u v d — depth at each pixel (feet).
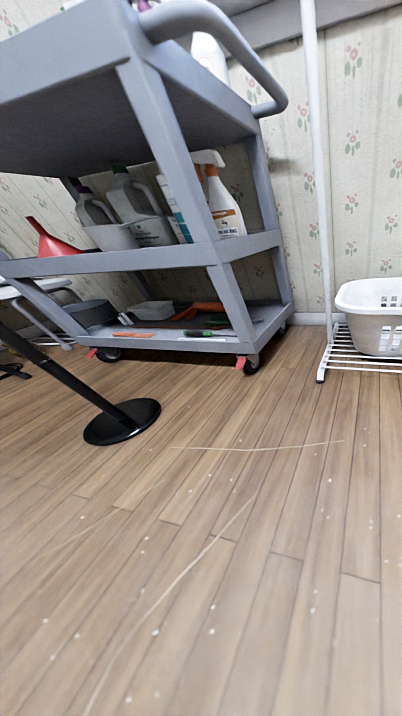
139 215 2.495
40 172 2.405
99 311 3.356
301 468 1.615
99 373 3.047
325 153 2.211
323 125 2.075
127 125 1.607
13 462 1.902
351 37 1.706
